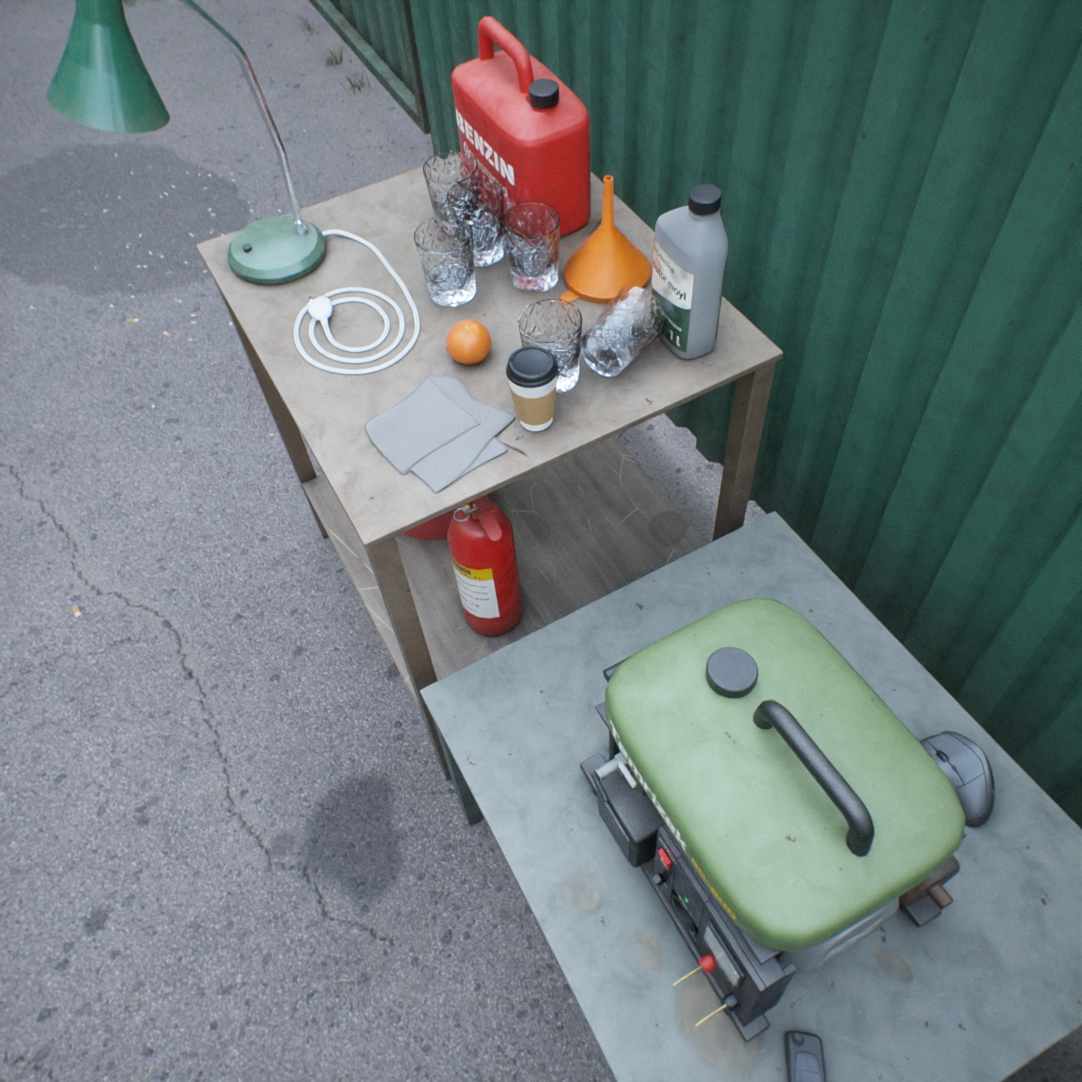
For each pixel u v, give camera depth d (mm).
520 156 1374
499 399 1293
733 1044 1087
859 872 908
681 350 1303
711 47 1504
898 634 1759
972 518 1419
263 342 1391
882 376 1458
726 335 1341
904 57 1189
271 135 1376
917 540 1581
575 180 1433
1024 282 1170
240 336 1649
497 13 2121
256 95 1328
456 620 1739
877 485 1617
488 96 1403
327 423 1285
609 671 1133
